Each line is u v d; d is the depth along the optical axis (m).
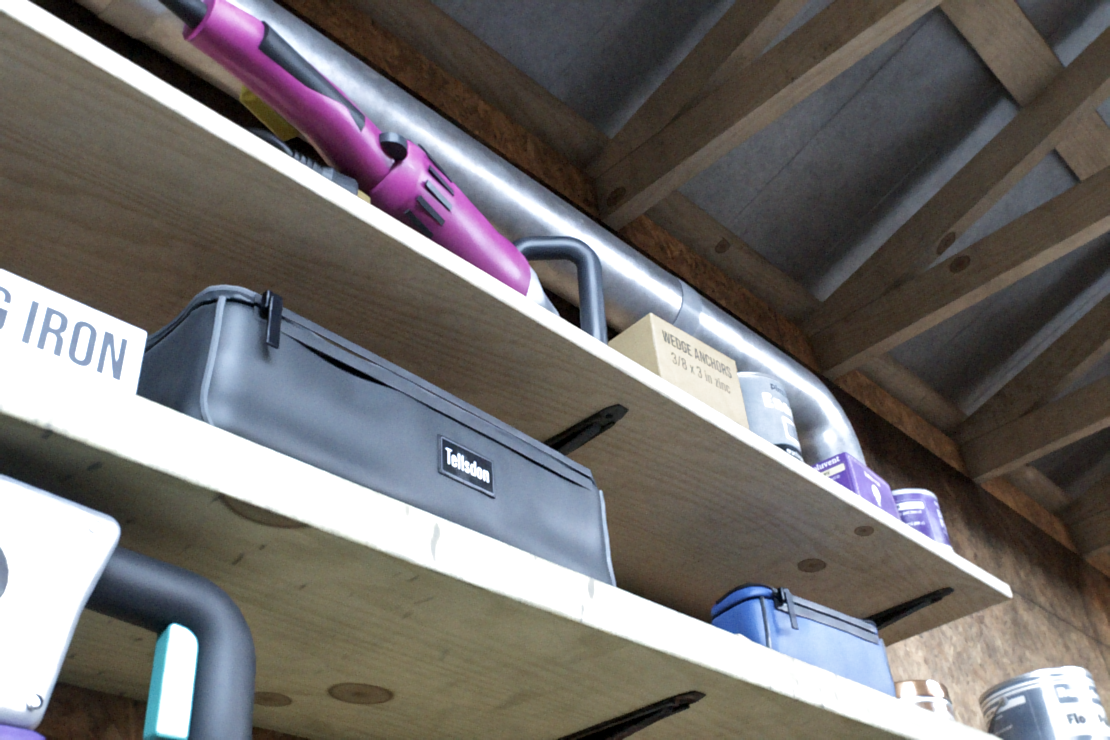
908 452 2.197
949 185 2.000
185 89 1.119
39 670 0.460
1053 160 2.106
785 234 2.025
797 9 1.589
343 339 0.698
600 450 1.015
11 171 0.694
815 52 1.476
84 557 0.500
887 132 1.944
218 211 0.737
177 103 0.669
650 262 1.439
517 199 1.268
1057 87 1.913
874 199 2.036
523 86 1.638
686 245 1.920
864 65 1.839
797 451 1.141
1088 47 1.899
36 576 0.479
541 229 1.296
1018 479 2.707
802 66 1.483
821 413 1.655
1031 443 2.346
